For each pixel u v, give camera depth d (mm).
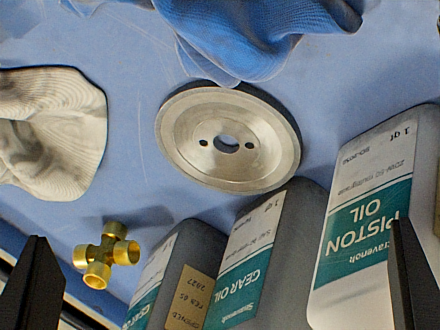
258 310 566
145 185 698
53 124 646
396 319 174
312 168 638
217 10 460
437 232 484
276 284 577
